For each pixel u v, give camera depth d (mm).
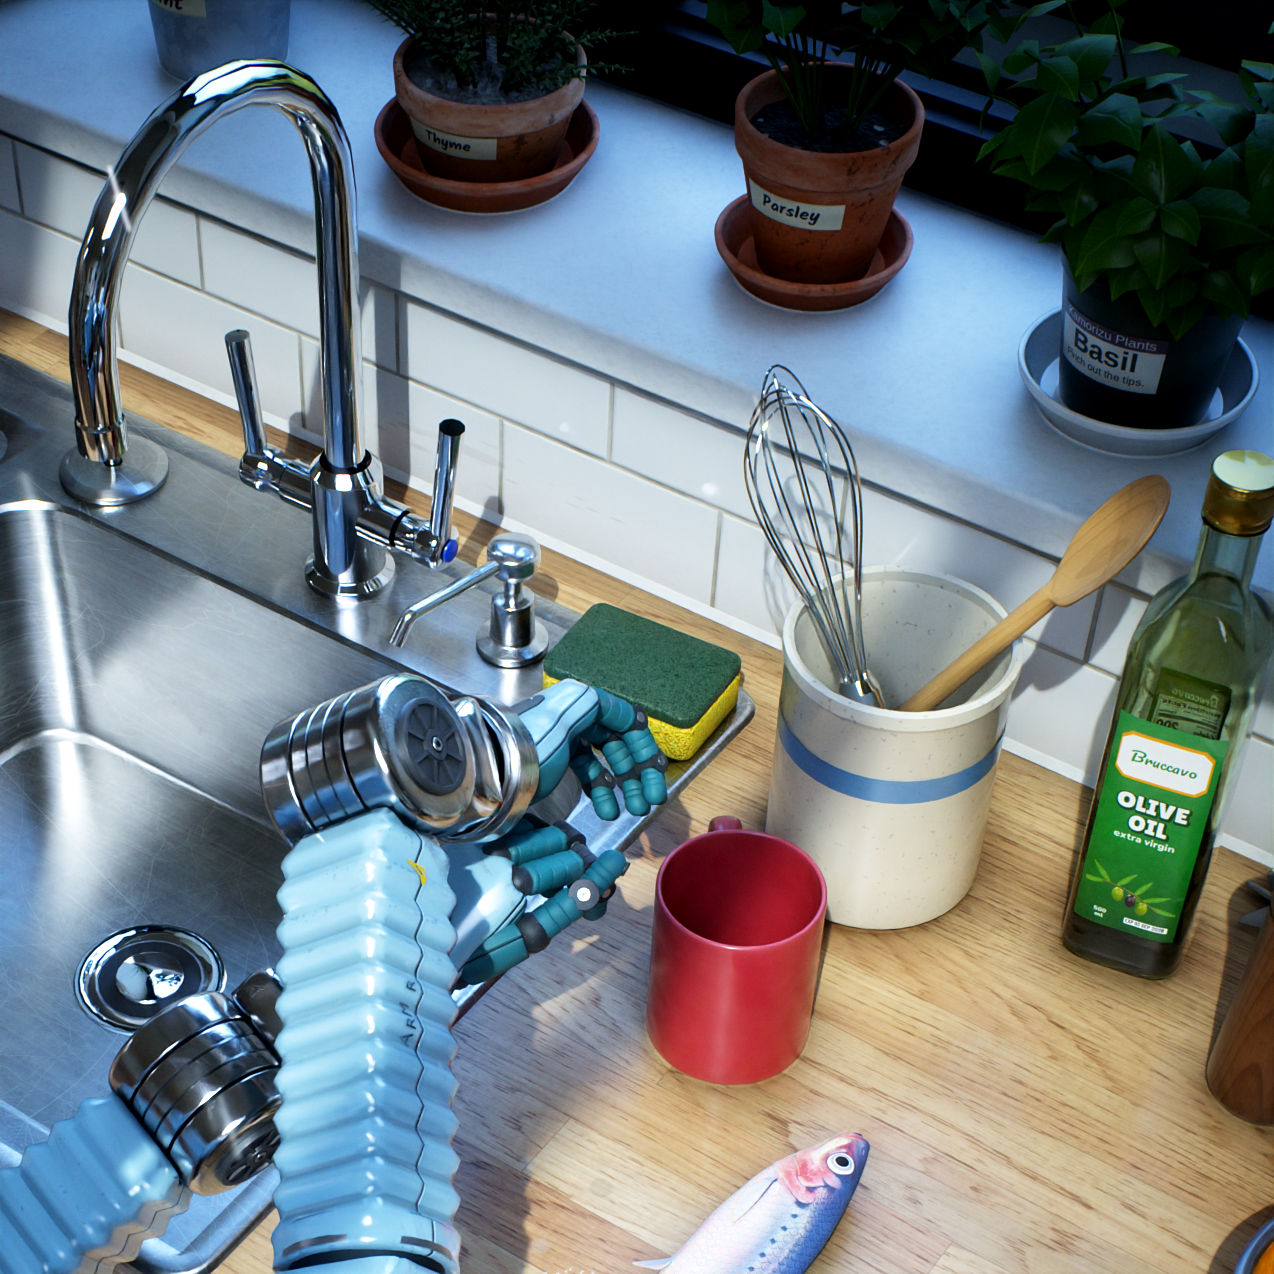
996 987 1363
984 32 1679
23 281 1762
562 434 1546
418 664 1534
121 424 1320
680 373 1447
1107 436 1362
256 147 1594
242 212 1578
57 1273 1163
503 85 1514
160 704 1691
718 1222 1225
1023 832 1438
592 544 1587
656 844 1436
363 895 1064
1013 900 1404
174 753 1711
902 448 1387
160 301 1690
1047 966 1373
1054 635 1415
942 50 1368
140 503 1638
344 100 1628
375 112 1618
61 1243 1159
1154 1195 1273
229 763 1682
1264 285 1198
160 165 1258
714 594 1551
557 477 1570
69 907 1650
